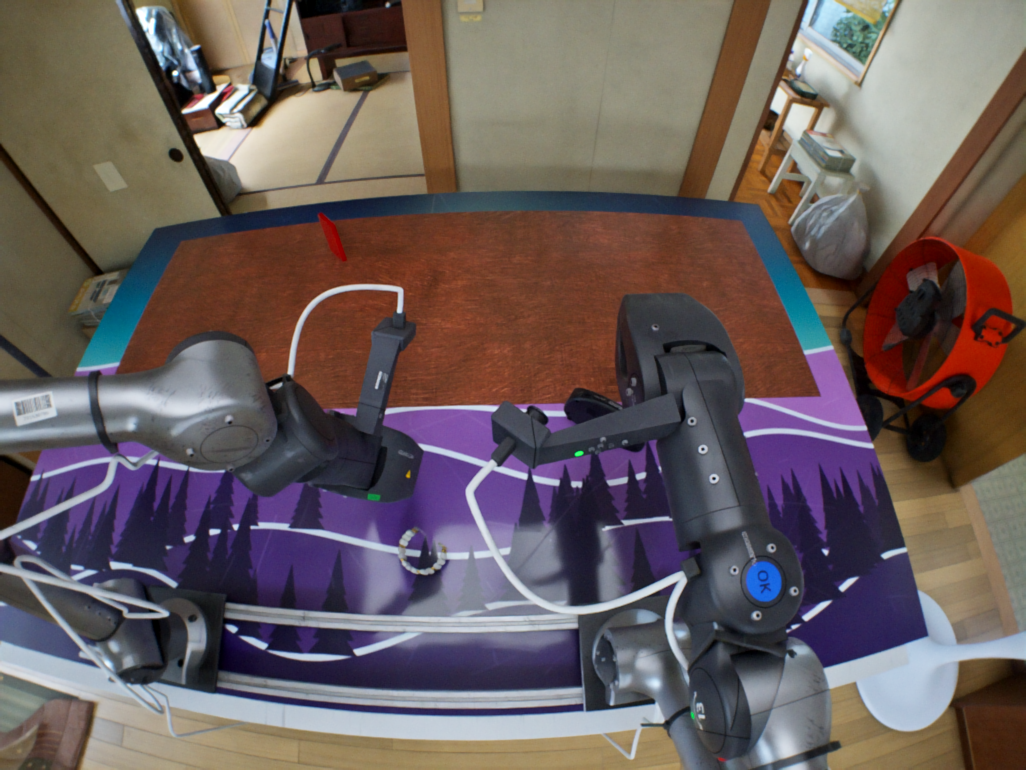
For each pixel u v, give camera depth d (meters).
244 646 0.503
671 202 0.976
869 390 1.707
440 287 0.818
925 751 1.015
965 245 1.394
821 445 0.669
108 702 1.062
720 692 0.213
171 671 0.432
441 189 1.502
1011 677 1.077
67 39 0.834
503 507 0.617
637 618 0.503
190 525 0.582
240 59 3.653
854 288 2.093
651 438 0.303
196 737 1.053
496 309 0.793
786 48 1.018
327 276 0.835
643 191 1.533
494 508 0.616
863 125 1.918
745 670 0.219
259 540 0.579
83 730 0.986
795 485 0.634
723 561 0.243
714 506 0.267
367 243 0.882
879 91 1.741
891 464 1.575
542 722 0.479
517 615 0.527
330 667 0.500
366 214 0.934
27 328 1.290
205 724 1.078
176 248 0.898
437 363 0.733
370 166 2.513
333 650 0.511
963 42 1.193
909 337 1.429
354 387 0.708
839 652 0.505
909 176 1.679
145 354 0.740
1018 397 1.200
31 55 0.833
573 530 0.602
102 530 0.565
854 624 0.523
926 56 1.397
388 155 2.576
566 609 0.265
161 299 0.813
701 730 0.227
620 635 0.399
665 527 0.604
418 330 0.767
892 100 1.672
